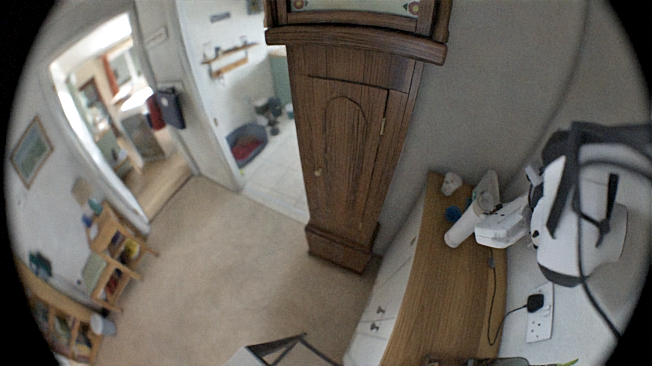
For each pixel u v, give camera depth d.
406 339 0.351
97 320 0.541
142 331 0.802
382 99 0.443
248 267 1.379
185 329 0.950
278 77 2.686
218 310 1.114
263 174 2.061
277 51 2.494
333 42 0.357
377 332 0.543
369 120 0.502
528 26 0.234
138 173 2.092
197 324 1.004
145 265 1.236
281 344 0.528
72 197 0.591
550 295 0.204
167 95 1.009
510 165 0.546
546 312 0.187
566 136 0.096
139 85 3.255
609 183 0.055
